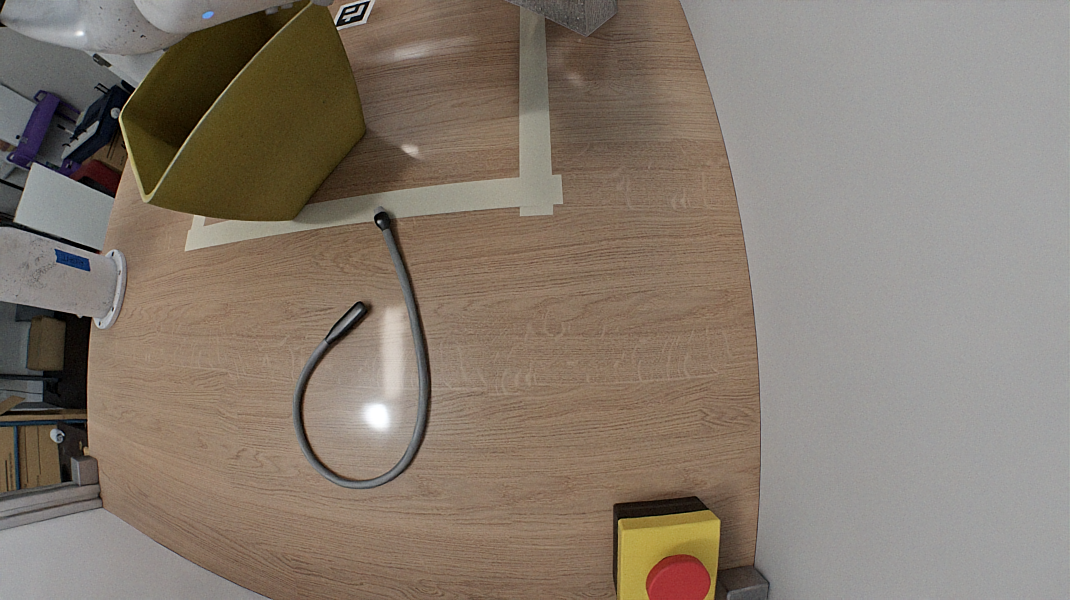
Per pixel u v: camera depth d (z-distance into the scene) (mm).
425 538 267
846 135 151
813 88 171
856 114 140
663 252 299
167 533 275
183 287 334
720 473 260
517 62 348
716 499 256
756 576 220
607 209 309
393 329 303
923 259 110
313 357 295
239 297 323
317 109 257
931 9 74
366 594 257
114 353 330
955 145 84
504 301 301
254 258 330
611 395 280
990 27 53
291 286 320
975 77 66
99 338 339
